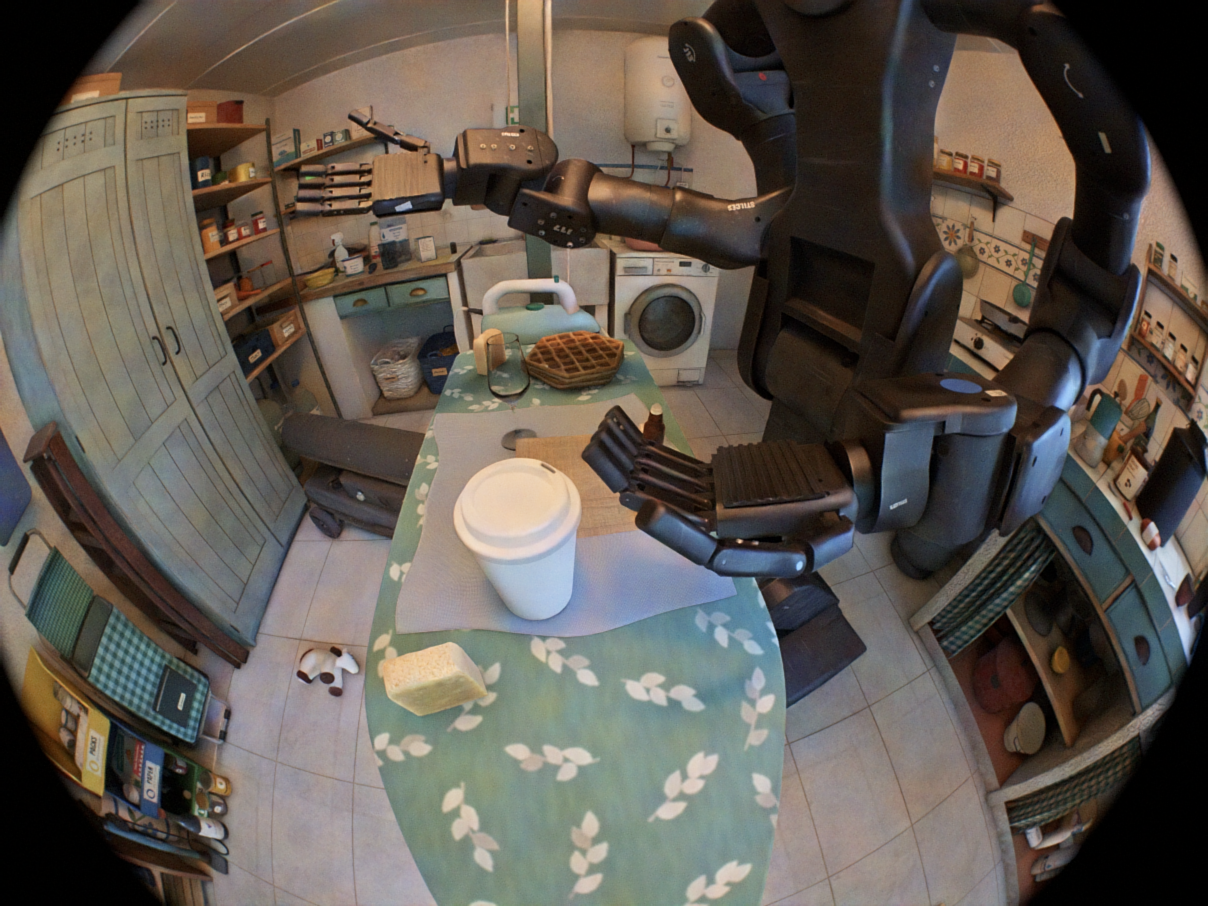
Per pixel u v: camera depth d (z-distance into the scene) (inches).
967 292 42.62
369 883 16.06
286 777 23.87
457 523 9.83
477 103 63.79
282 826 17.97
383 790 26.65
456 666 8.58
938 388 6.60
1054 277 6.27
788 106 12.64
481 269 69.48
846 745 29.71
